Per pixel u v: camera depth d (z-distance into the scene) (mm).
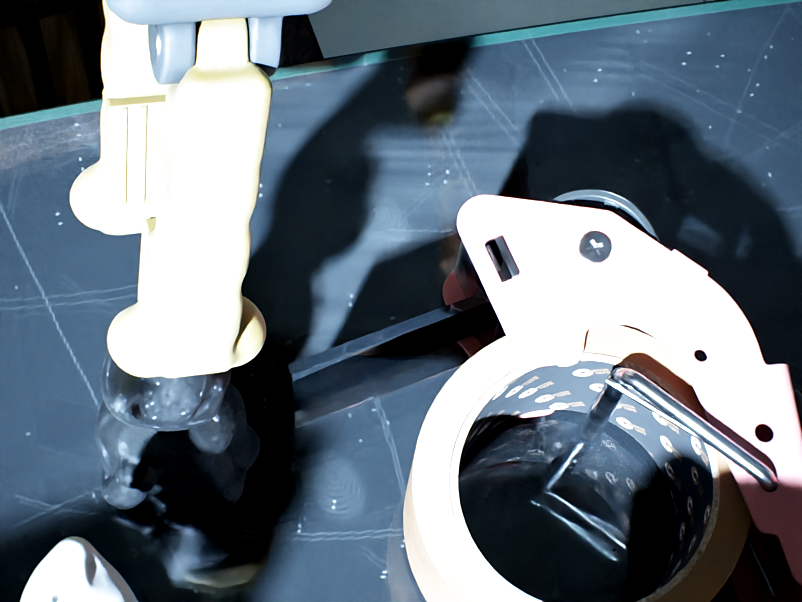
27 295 515
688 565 429
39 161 534
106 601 369
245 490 496
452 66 558
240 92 300
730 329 449
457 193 539
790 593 457
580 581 492
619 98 558
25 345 509
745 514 435
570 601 490
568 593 491
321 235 530
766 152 554
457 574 426
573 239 458
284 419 506
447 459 438
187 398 390
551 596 490
